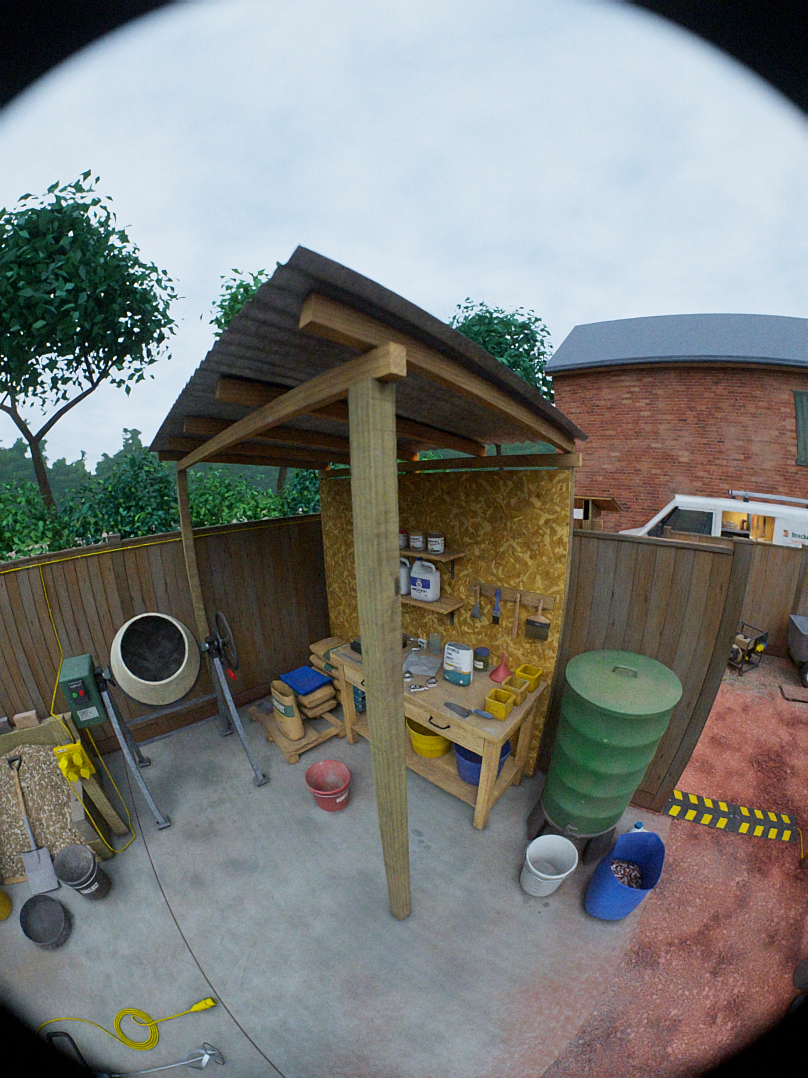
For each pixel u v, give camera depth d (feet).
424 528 7.892
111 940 1.956
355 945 3.204
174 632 6.834
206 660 8.360
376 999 2.224
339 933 3.414
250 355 2.637
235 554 9.426
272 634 10.600
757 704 6.977
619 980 1.785
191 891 3.666
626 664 4.640
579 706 4.216
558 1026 1.336
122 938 2.113
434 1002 2.154
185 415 4.398
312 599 11.602
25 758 4.079
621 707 3.699
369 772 7.444
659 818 4.759
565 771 4.468
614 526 24.573
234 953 2.676
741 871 2.578
